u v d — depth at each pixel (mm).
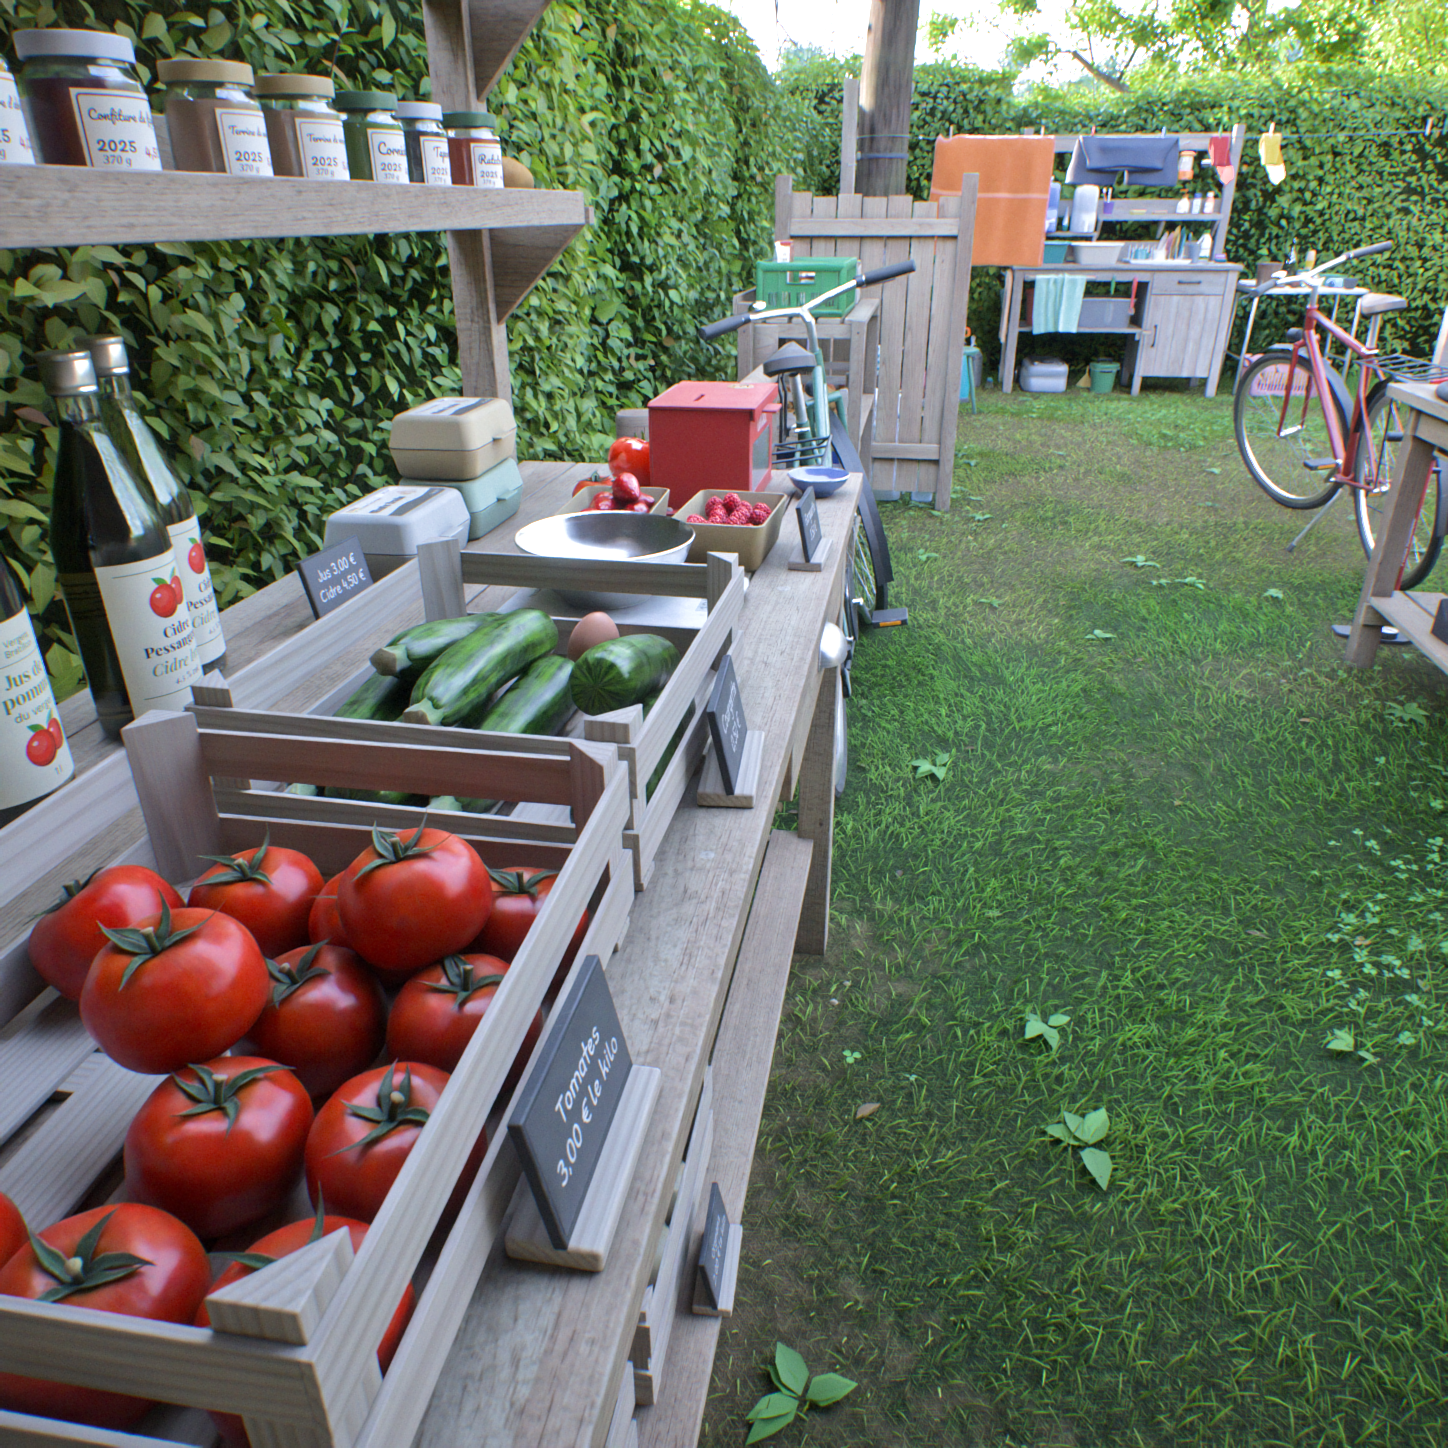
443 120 1241
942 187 5816
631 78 3060
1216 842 2201
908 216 4198
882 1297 1284
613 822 524
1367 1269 1315
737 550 1125
